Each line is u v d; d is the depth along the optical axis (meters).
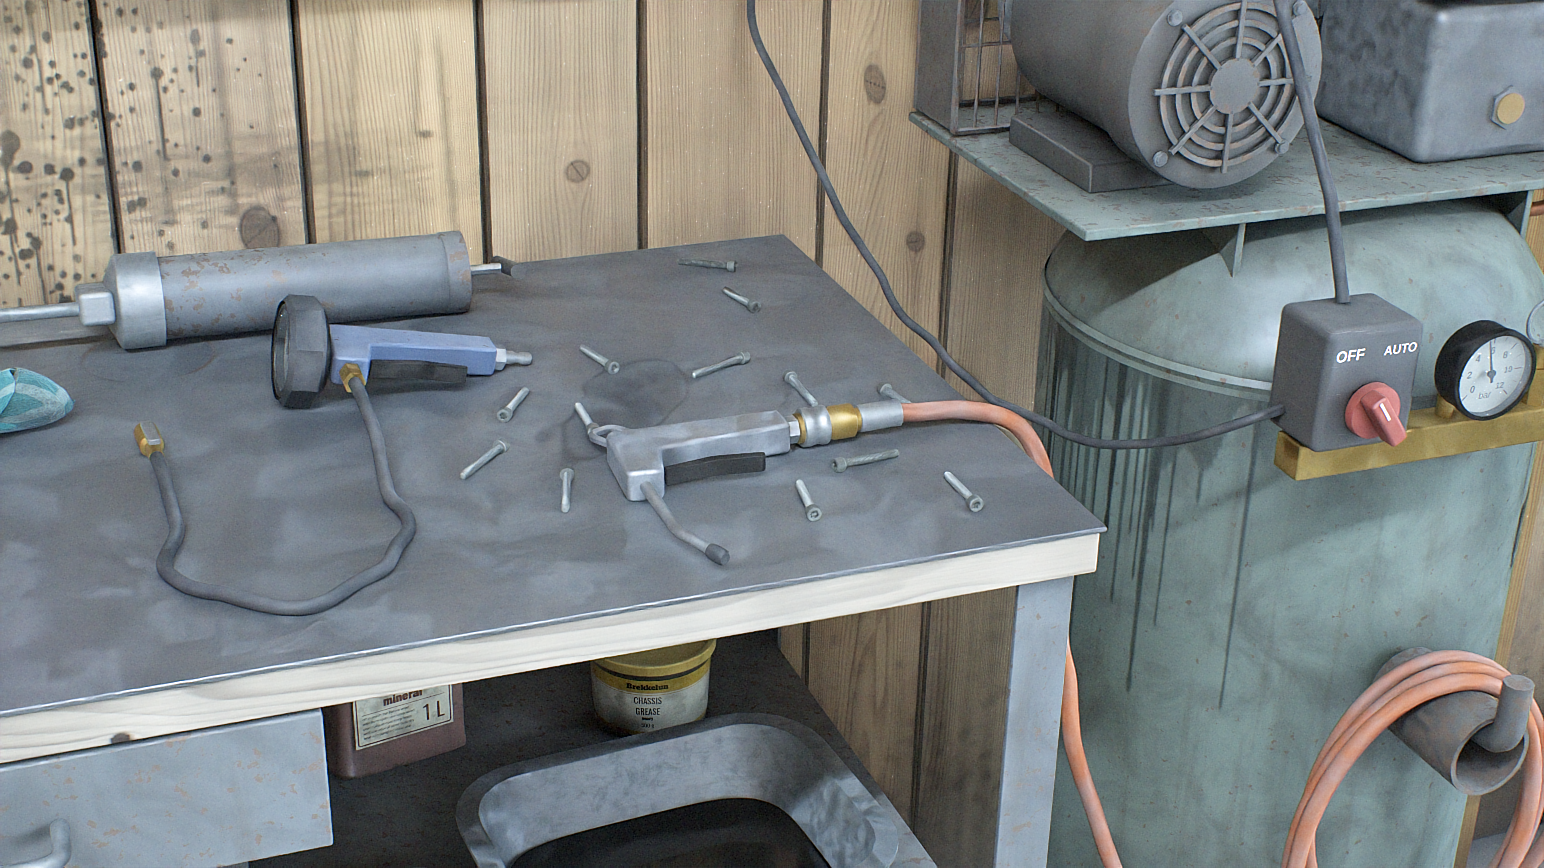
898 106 1.816
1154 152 1.440
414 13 1.628
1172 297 1.524
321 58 1.617
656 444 1.351
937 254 1.892
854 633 2.035
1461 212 1.568
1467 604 1.597
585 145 1.726
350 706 1.669
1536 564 2.338
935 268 1.897
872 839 1.532
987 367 1.960
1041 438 1.679
